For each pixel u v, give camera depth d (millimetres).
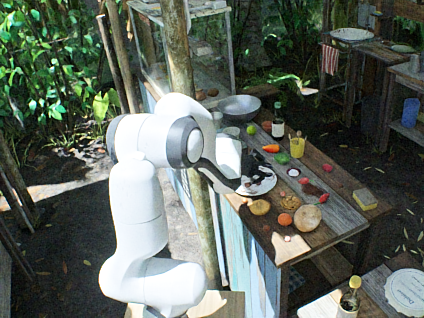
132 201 660
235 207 1442
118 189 660
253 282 1534
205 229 1705
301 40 4761
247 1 4263
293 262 1285
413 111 2747
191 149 685
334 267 1674
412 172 2815
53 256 2429
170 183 3033
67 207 2884
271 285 1316
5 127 3854
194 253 2359
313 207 1264
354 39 3237
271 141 1832
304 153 1713
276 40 5304
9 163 2475
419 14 2841
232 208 1495
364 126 3307
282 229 1313
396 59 2752
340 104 3590
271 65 4742
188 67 1274
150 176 674
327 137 3395
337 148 3223
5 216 2846
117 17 2689
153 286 740
